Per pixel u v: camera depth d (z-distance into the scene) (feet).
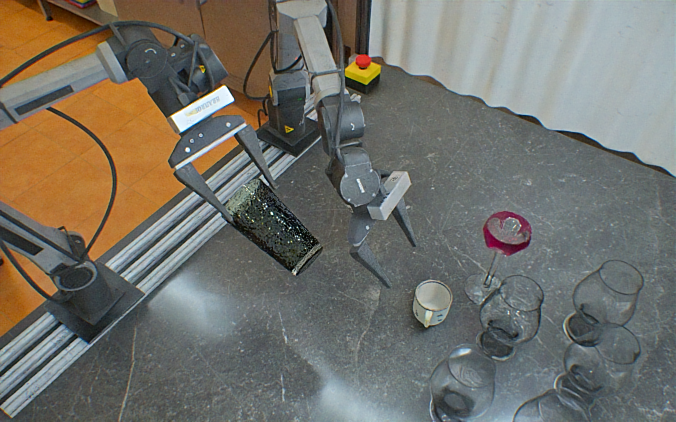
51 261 2.773
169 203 3.938
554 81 4.217
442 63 4.735
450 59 4.620
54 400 2.974
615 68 3.926
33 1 11.371
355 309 3.342
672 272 3.513
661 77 3.757
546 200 3.930
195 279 3.492
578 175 4.096
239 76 8.103
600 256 3.599
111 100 9.158
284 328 3.258
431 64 4.852
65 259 2.808
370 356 3.137
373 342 3.195
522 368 3.085
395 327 3.260
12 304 6.549
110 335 3.232
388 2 4.676
